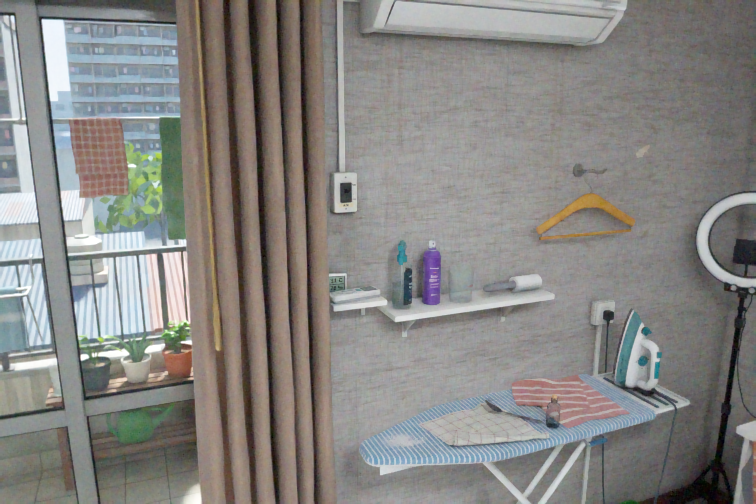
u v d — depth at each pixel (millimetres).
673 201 2280
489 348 2079
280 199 1467
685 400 1965
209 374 1500
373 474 2000
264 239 1600
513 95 1907
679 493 2654
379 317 1884
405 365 1959
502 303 1873
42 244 1536
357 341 1872
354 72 1690
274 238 1499
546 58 1926
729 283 2198
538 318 2137
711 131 2284
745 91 2313
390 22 1582
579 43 1905
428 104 1799
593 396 1971
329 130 1697
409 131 1793
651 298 2341
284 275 1511
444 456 1631
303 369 1592
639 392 2033
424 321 1952
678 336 2451
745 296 2178
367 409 1938
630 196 2188
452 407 1906
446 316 1982
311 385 1758
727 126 2313
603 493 2294
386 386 1947
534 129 1964
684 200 2302
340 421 1908
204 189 1417
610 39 2009
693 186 2306
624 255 2237
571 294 2174
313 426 1778
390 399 1964
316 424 1686
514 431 1755
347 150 1730
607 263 2212
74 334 1628
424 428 1776
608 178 2130
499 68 1867
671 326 2421
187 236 1479
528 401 1936
